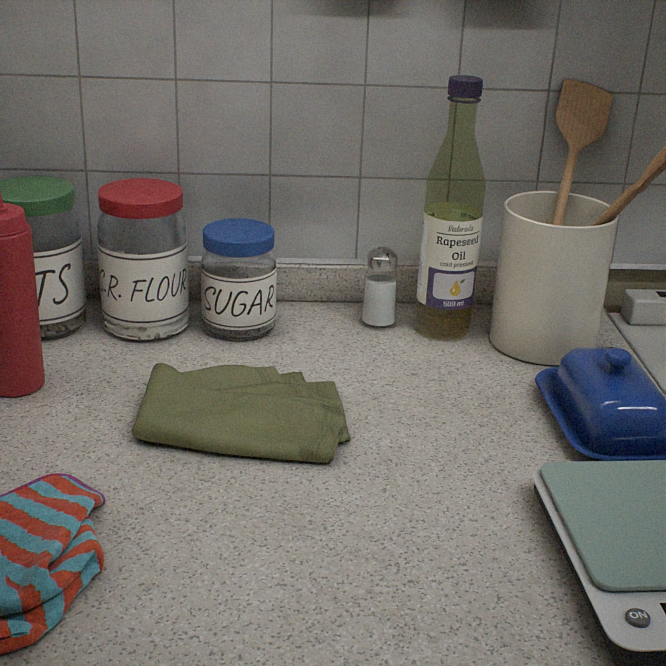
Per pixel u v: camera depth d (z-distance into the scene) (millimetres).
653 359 1075
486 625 678
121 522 765
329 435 870
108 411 913
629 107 1085
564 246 973
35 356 926
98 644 647
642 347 1101
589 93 1067
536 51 1053
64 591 678
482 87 985
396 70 1053
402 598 700
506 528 778
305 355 1031
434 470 848
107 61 1032
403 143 1088
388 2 1023
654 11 1042
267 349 1040
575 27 1045
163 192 1011
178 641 653
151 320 1028
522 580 722
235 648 649
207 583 705
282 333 1076
